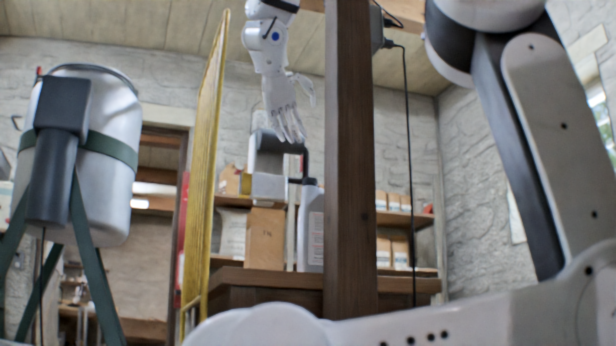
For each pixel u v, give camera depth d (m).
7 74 3.759
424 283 1.376
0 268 1.139
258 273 1.247
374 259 1.235
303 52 4.339
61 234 1.513
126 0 3.612
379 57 4.395
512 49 0.565
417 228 4.370
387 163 4.636
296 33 4.070
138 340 8.307
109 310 1.210
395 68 4.561
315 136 4.480
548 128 0.529
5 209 2.882
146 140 5.645
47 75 1.220
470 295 4.102
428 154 4.802
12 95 3.726
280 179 2.099
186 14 3.808
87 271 1.220
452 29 0.621
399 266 4.119
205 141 1.685
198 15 3.826
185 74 4.269
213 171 1.418
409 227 4.414
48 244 3.764
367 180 1.292
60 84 1.225
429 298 1.390
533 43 0.563
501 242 3.816
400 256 4.150
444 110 4.829
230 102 4.326
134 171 1.622
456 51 0.658
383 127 4.731
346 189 1.266
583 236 0.488
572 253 0.484
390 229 4.445
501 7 0.548
